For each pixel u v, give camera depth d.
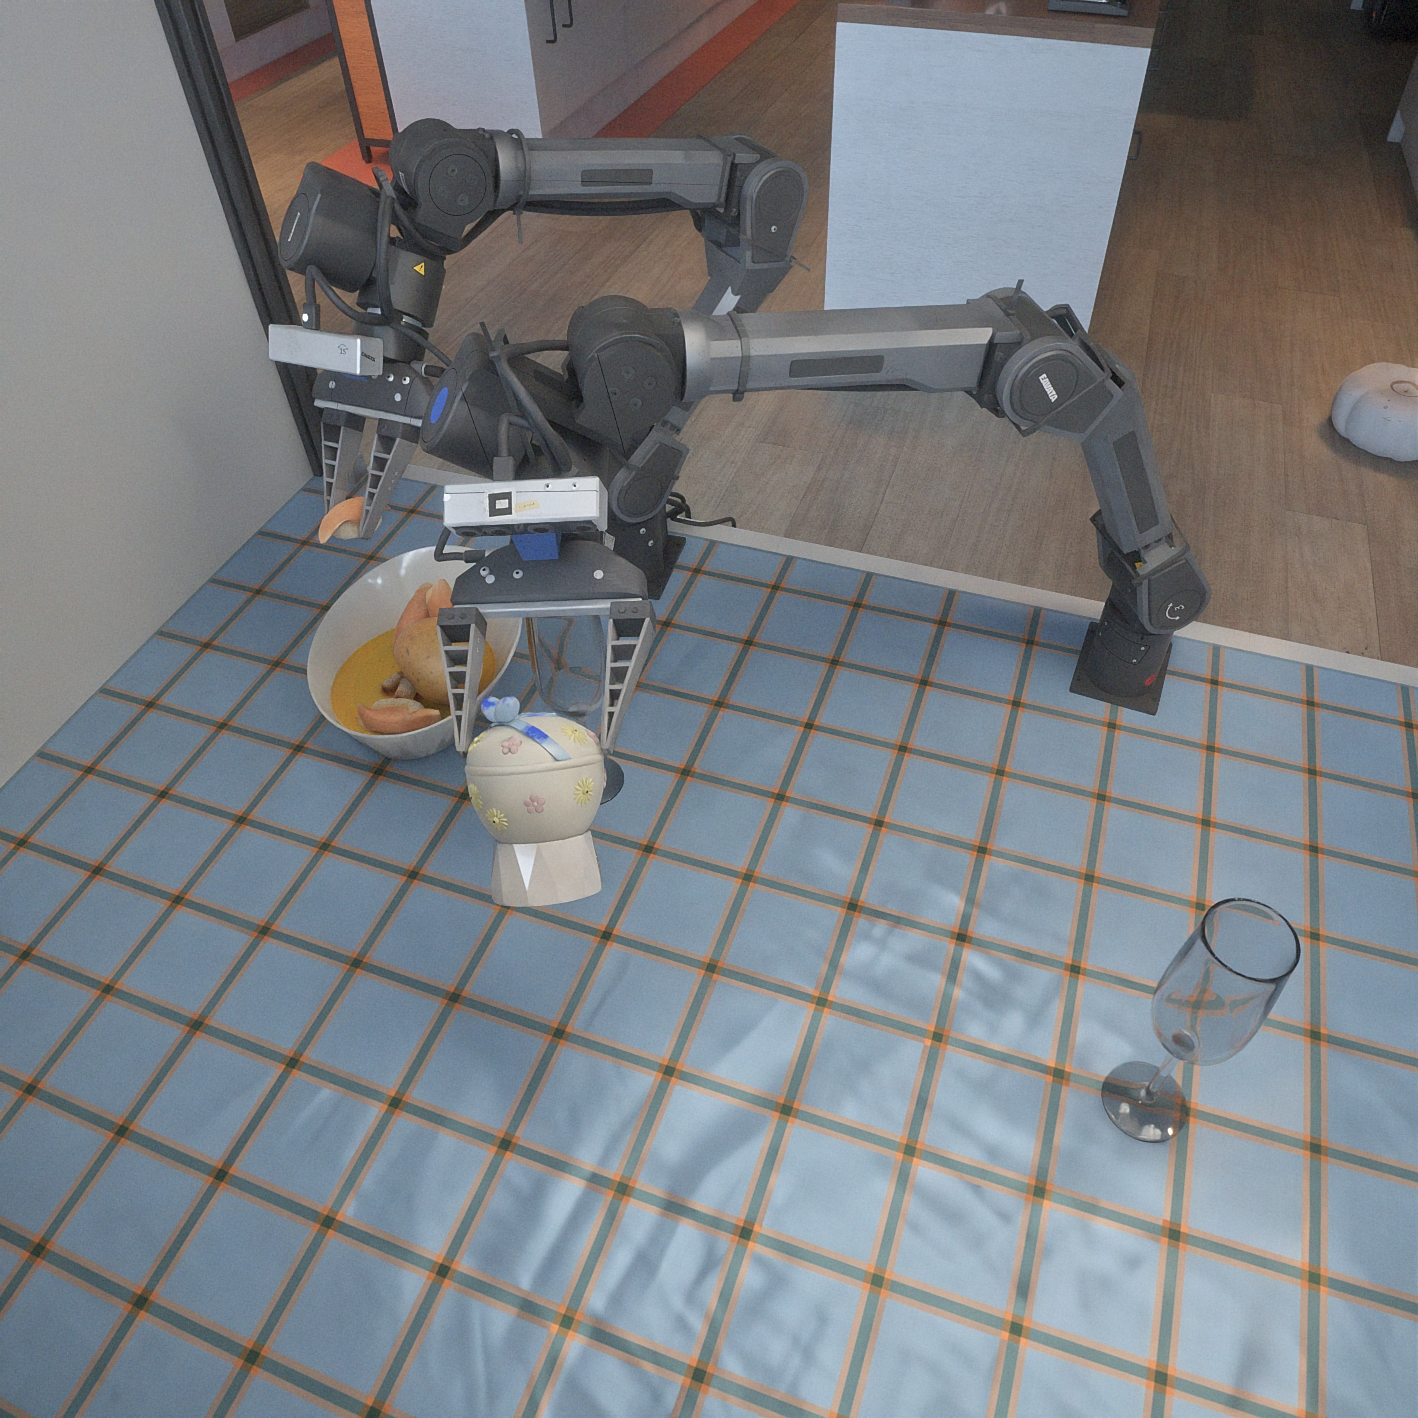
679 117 4.455
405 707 0.906
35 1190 0.705
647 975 0.807
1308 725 0.957
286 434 1.207
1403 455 2.582
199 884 0.874
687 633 1.063
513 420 0.620
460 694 0.632
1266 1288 0.643
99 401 0.956
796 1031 0.773
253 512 1.186
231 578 1.144
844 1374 0.622
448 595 0.942
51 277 0.879
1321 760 0.928
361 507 0.824
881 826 0.895
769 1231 0.679
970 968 0.803
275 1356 0.634
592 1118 0.733
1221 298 3.240
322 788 0.941
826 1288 0.655
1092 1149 0.707
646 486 1.009
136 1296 0.658
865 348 0.665
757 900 0.850
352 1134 0.729
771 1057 0.760
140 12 0.892
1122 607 0.931
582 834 0.612
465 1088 0.750
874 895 0.850
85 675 1.015
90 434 0.956
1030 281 2.682
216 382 1.087
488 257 3.567
